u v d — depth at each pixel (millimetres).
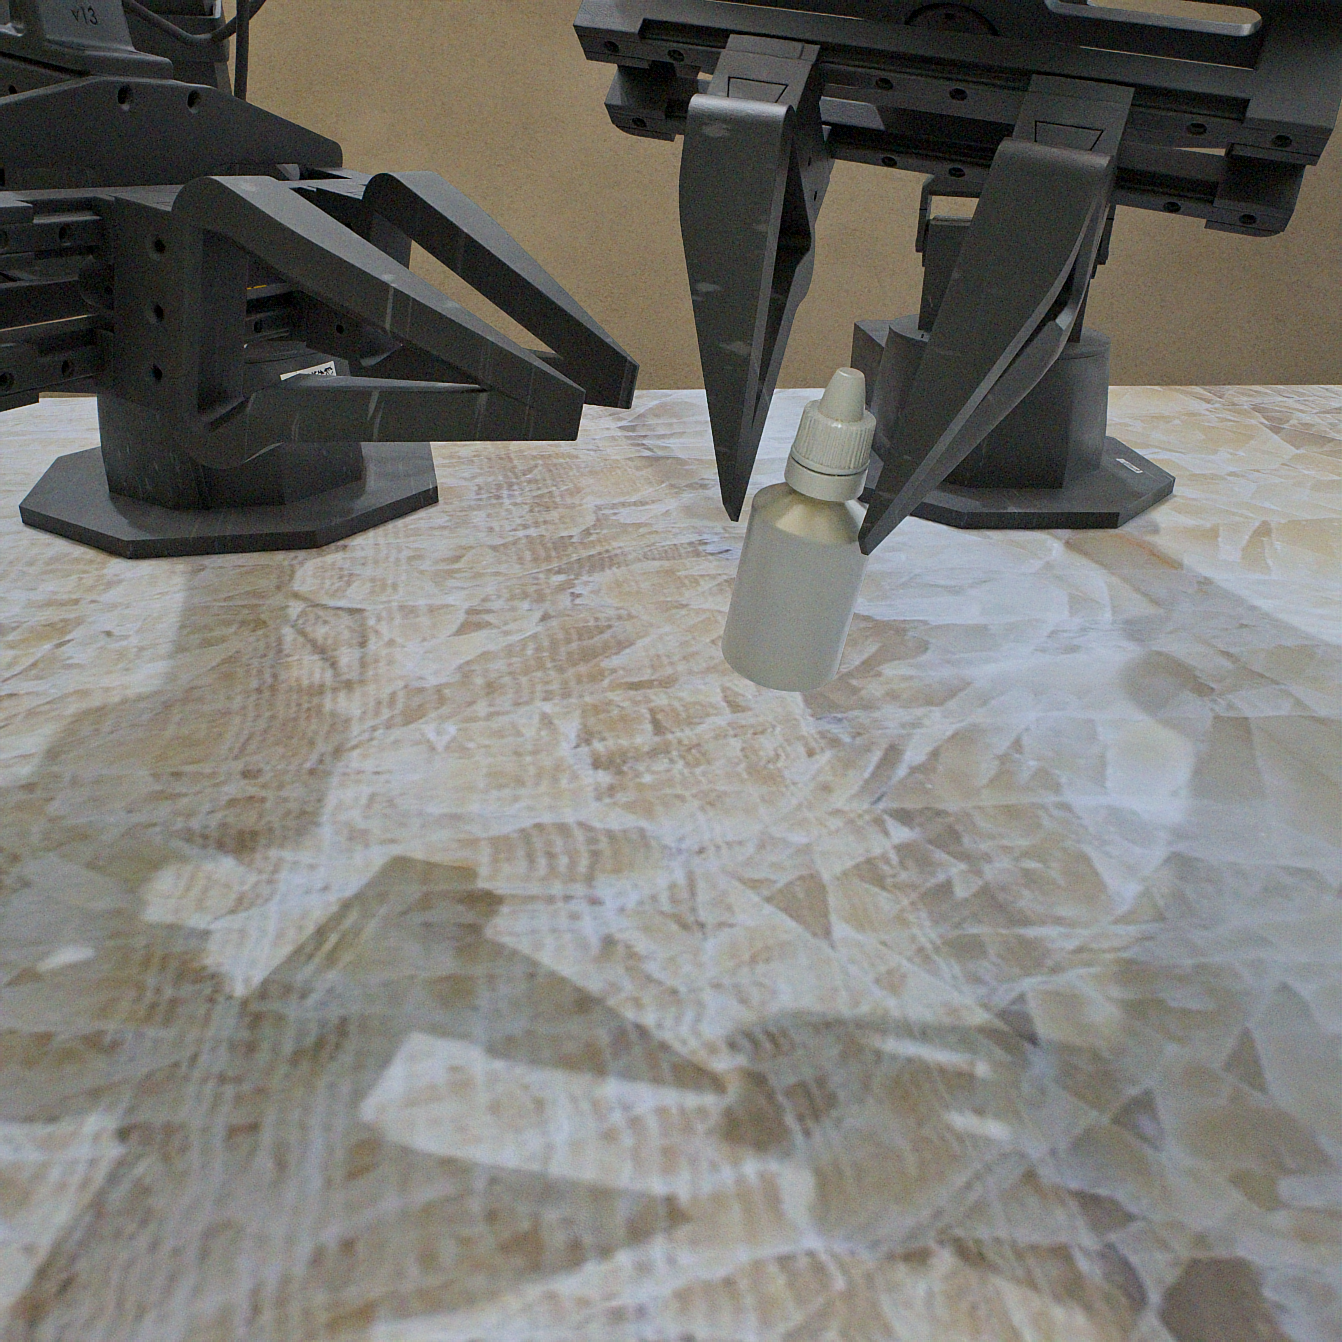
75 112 227
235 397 240
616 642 470
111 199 213
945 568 553
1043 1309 216
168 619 478
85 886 321
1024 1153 248
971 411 220
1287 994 295
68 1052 266
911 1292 219
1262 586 544
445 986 290
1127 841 354
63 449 687
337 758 385
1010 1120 256
